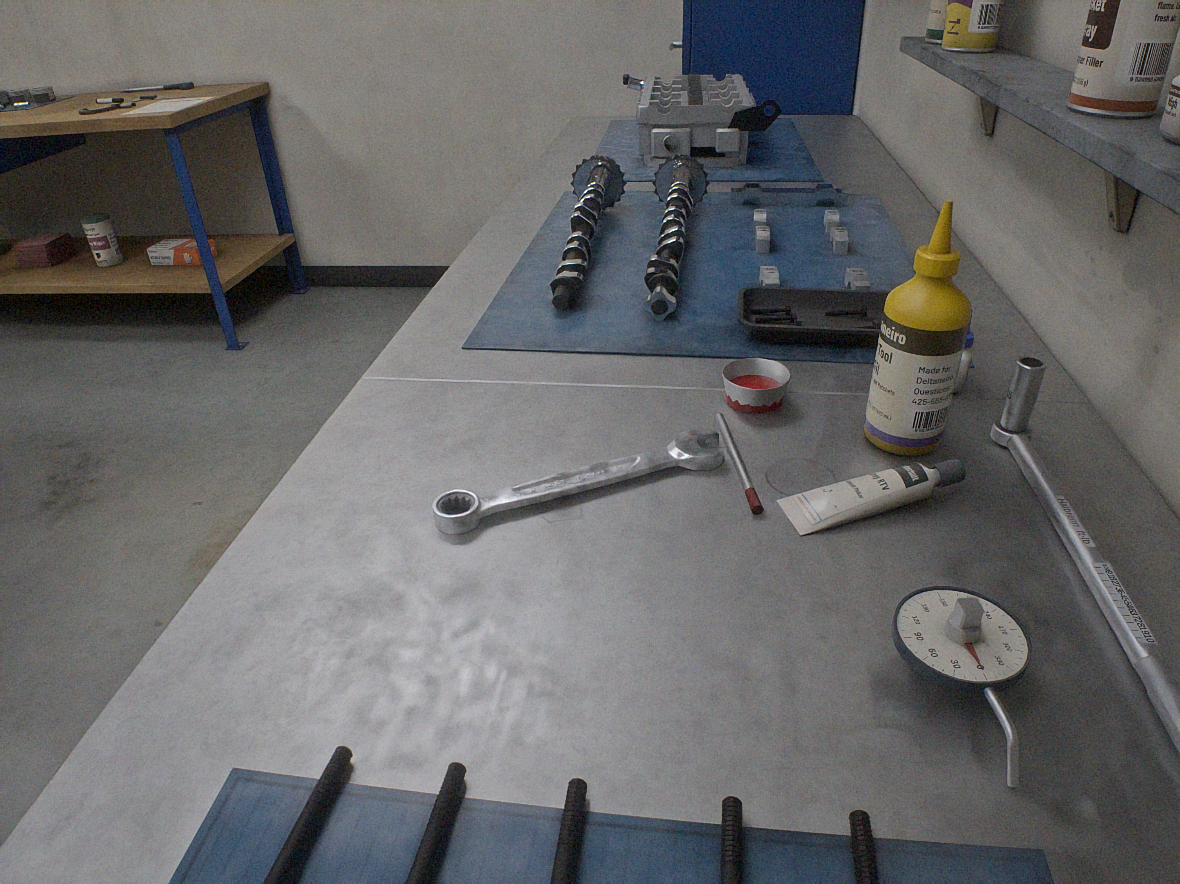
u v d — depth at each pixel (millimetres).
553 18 2840
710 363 835
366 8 2905
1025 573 545
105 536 2072
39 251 3179
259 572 580
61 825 408
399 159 3214
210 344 3101
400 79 3035
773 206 1301
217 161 3323
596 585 555
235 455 2391
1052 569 547
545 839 394
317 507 647
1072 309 791
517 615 534
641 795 416
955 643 455
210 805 418
